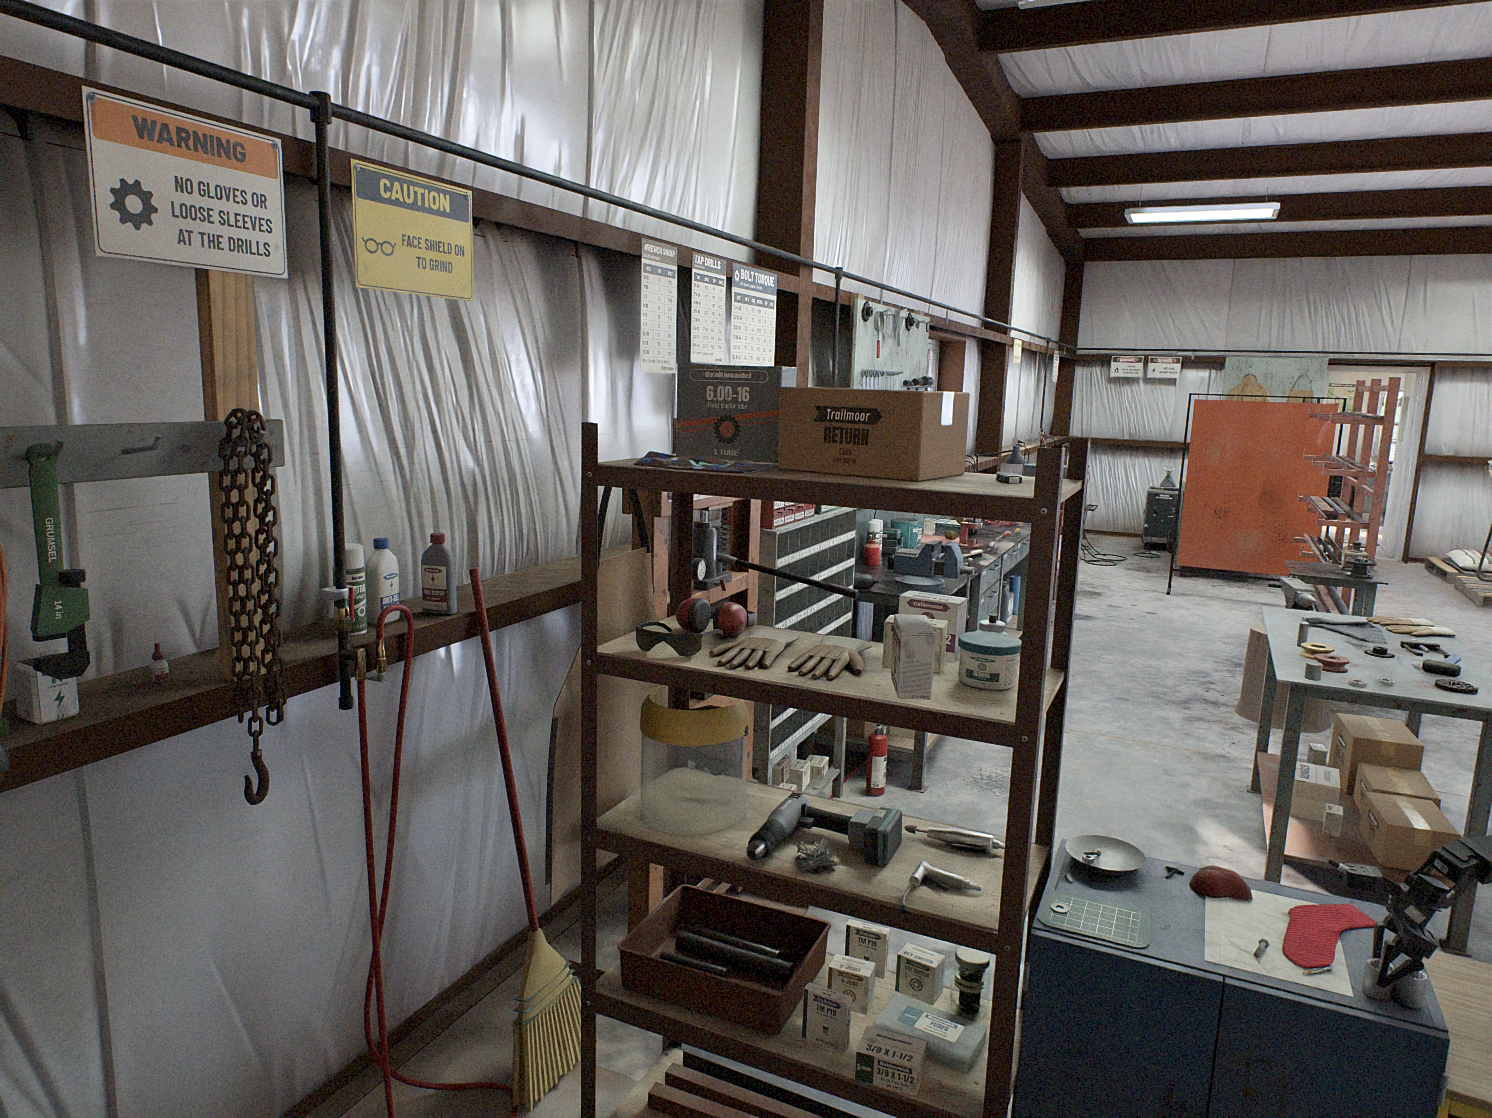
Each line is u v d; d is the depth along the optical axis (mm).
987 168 7843
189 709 1780
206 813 2064
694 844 2001
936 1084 1881
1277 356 11393
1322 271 11127
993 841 2055
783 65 4008
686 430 2128
